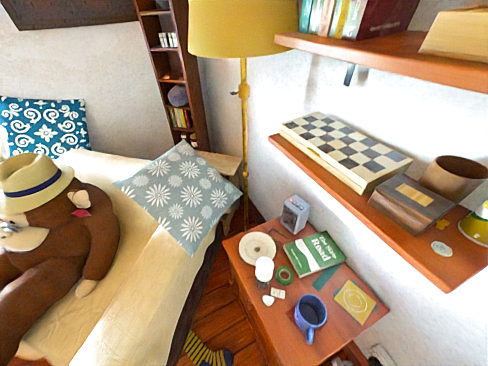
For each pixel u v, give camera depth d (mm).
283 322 664
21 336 760
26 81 1234
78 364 607
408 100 457
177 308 842
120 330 660
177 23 1097
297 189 985
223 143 1822
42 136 1278
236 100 1280
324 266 763
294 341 627
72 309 860
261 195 1419
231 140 1607
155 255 839
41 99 1291
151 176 886
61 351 766
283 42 451
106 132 1588
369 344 873
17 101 1226
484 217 338
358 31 346
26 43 1147
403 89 458
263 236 884
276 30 512
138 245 1059
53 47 1197
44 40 1167
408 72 266
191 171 976
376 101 518
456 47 246
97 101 1441
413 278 588
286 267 776
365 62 309
